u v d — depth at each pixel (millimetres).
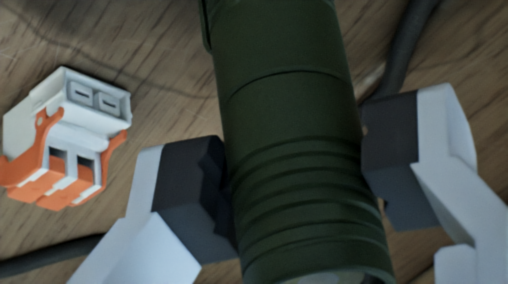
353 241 167
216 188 188
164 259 182
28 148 308
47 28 294
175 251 184
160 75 319
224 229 184
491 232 145
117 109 314
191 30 301
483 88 344
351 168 175
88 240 401
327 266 163
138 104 331
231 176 185
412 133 166
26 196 313
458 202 152
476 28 315
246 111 184
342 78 189
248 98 184
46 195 314
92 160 316
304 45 188
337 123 180
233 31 194
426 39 317
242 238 175
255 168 177
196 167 182
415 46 320
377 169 164
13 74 311
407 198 168
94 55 307
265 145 178
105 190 375
